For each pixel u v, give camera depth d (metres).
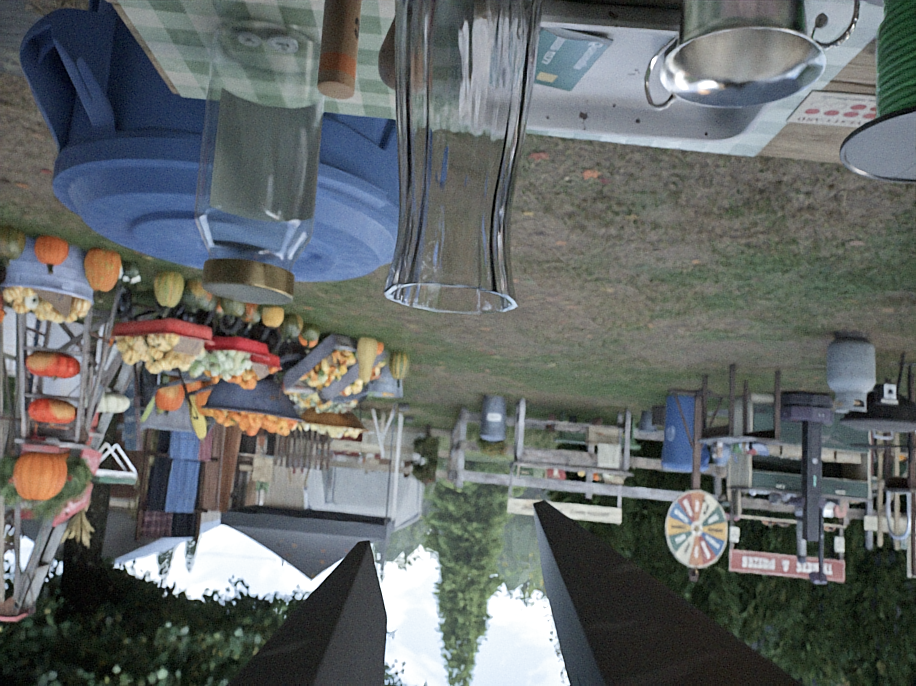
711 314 5.499
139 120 1.144
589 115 0.709
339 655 0.084
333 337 7.639
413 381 11.292
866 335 5.621
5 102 3.103
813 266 4.162
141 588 12.609
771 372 7.639
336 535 14.807
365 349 7.709
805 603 15.293
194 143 1.116
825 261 4.097
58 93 1.255
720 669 0.065
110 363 7.136
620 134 0.711
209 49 0.679
